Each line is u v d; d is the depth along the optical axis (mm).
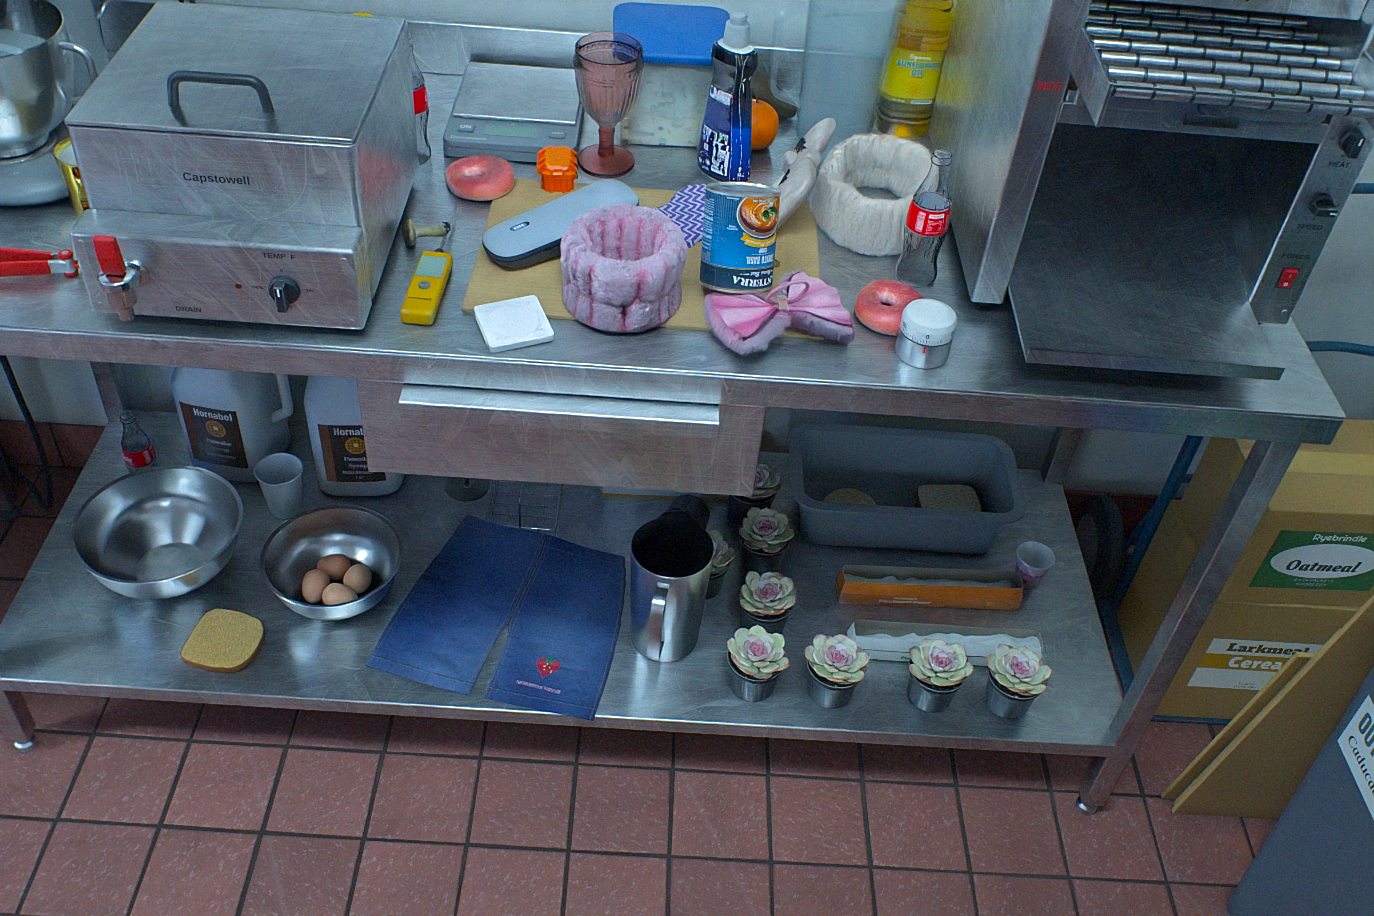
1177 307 1484
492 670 1954
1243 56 1322
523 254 1496
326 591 1990
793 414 2357
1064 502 2323
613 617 2043
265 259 1333
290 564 2041
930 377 1432
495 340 1409
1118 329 1449
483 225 1594
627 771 2072
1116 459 2419
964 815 2056
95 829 1928
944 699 1925
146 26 1448
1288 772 1947
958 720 1947
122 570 2028
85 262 1340
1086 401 1428
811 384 1418
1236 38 1346
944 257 1615
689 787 2059
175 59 1394
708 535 1908
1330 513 1870
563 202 1544
